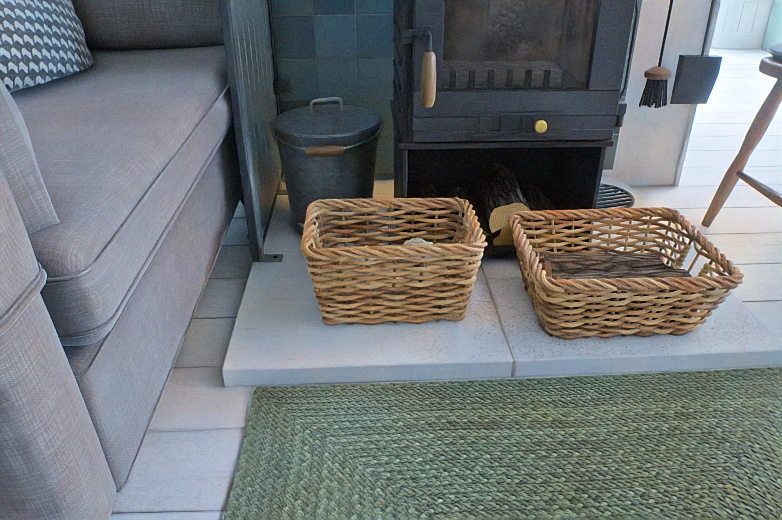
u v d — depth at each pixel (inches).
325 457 35.77
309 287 49.62
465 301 44.65
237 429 38.11
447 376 41.90
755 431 37.33
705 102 64.73
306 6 59.39
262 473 34.76
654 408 39.22
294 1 59.11
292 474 34.69
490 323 45.21
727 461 35.21
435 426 37.95
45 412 20.06
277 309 46.87
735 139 87.29
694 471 34.66
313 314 46.28
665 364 42.36
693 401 39.62
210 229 44.14
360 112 55.07
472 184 60.87
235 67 43.56
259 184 52.97
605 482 34.02
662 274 42.06
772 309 49.40
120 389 27.16
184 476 34.86
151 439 37.33
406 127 45.85
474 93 43.88
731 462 35.22
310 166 52.31
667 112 67.79
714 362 42.51
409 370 41.48
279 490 33.66
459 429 37.76
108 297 23.10
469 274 42.67
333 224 48.61
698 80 63.61
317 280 42.67
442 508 32.62
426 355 41.97
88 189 25.42
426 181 60.48
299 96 63.70
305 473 34.70
